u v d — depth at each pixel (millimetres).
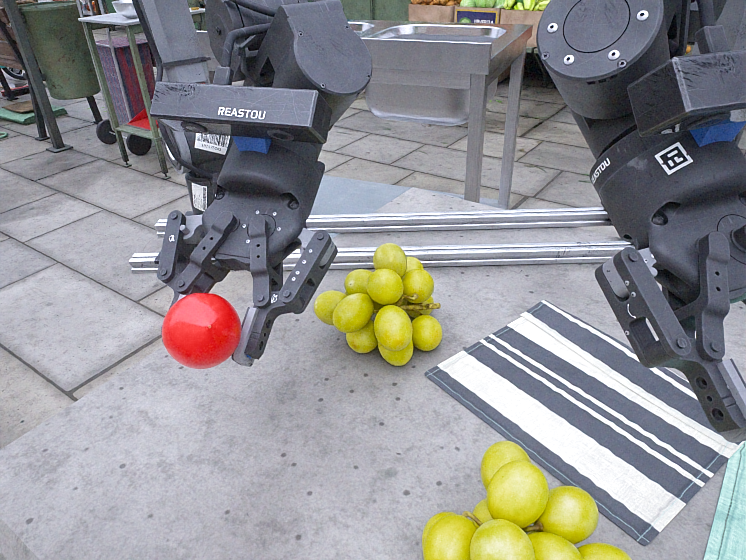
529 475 321
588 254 686
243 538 394
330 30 393
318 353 562
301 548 387
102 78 3034
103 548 391
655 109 255
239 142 409
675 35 325
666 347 271
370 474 436
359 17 5184
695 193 291
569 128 3625
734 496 408
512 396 501
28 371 1778
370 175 3063
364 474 437
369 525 400
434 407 494
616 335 570
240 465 448
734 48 580
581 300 624
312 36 385
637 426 467
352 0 5147
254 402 507
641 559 372
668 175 296
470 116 1581
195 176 670
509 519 318
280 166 409
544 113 3919
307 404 503
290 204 418
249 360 390
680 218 305
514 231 766
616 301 295
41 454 464
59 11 3229
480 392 506
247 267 414
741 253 304
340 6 401
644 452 444
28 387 1715
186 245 437
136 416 497
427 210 831
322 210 2258
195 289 415
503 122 3778
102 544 394
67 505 422
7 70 5238
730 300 296
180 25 621
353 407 498
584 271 674
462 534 316
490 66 1486
